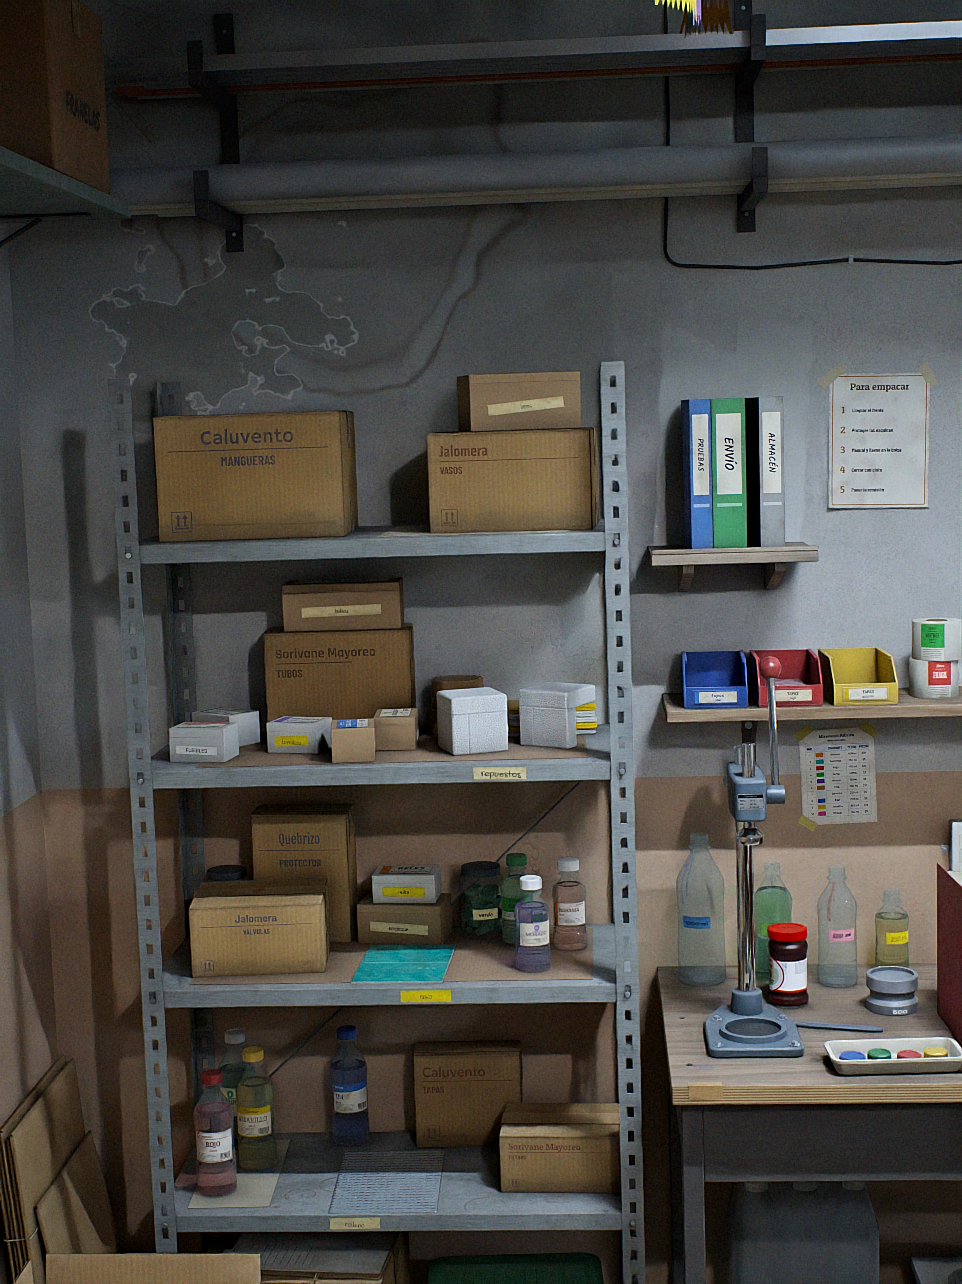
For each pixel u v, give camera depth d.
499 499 2.935
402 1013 3.365
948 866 3.274
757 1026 2.917
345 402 3.241
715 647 3.253
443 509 2.947
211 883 3.202
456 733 2.995
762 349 3.187
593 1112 3.165
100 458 3.278
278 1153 3.285
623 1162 2.984
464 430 3.012
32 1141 3.096
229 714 3.140
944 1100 2.699
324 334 3.229
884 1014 3.004
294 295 3.223
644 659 3.263
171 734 3.024
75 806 3.356
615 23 3.138
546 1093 3.367
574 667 3.272
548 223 3.184
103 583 3.305
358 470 3.253
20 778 3.236
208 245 3.223
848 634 3.236
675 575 3.242
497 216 3.187
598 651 3.266
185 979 3.055
